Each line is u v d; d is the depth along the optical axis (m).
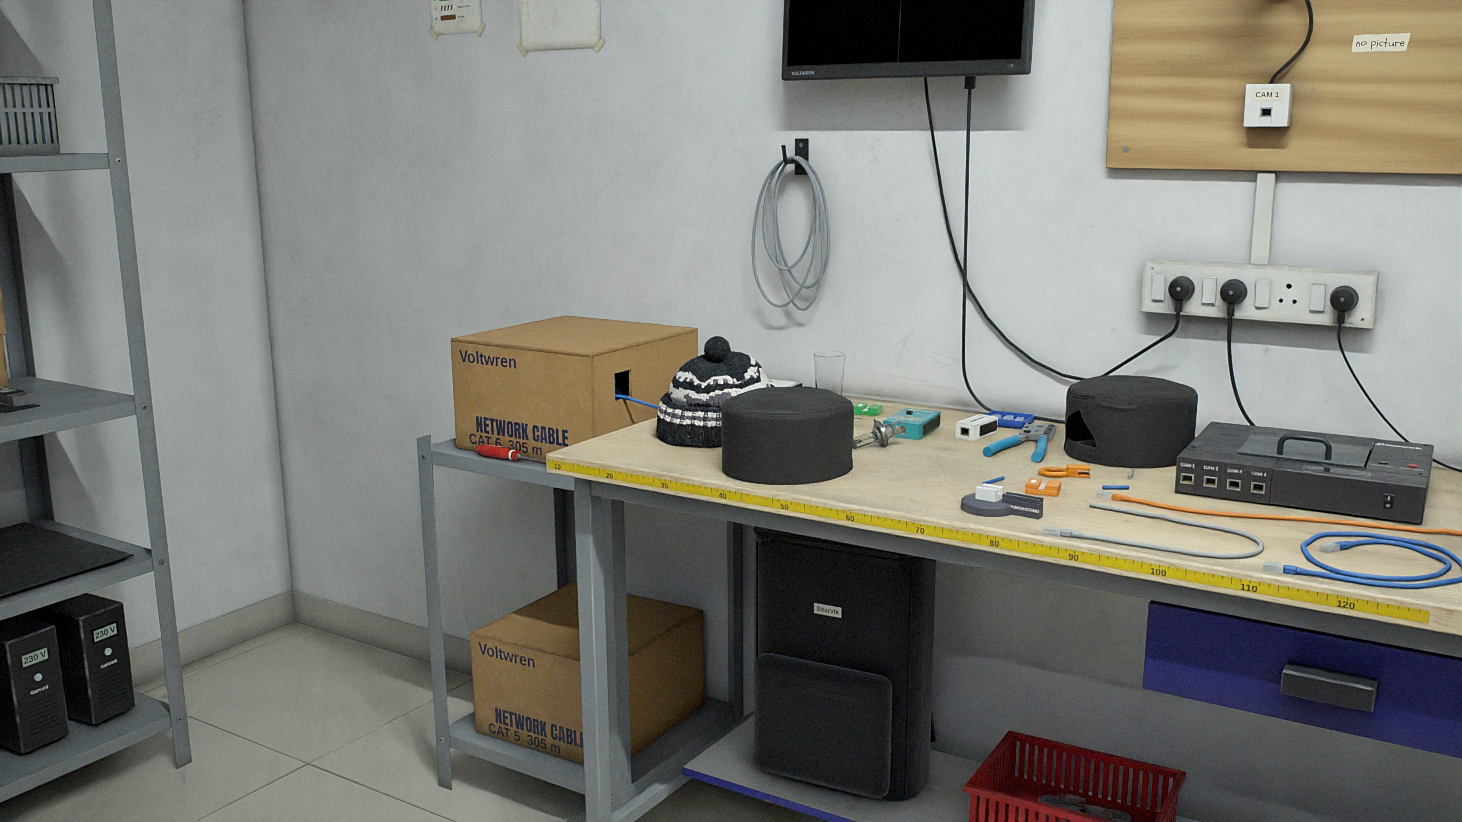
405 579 3.124
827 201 2.305
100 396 2.491
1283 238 1.902
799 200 2.335
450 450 2.377
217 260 3.080
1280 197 1.894
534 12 2.582
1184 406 1.842
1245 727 2.071
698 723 2.548
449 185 2.799
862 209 2.270
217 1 2.999
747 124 2.364
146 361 2.458
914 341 2.264
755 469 1.776
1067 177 2.061
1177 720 2.132
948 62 2.041
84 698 2.521
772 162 2.351
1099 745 2.216
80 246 2.783
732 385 1.980
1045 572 1.593
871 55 2.110
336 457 3.179
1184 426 1.852
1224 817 2.118
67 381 2.793
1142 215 2.008
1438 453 1.842
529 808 2.464
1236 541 1.521
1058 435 2.042
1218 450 1.737
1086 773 2.141
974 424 2.009
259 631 3.303
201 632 3.153
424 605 3.105
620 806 2.286
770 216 2.375
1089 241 2.062
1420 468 1.638
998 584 2.264
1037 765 2.185
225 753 2.683
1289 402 1.941
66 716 2.478
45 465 2.739
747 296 2.435
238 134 3.089
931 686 2.195
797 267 2.364
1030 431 2.004
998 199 2.131
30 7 2.631
